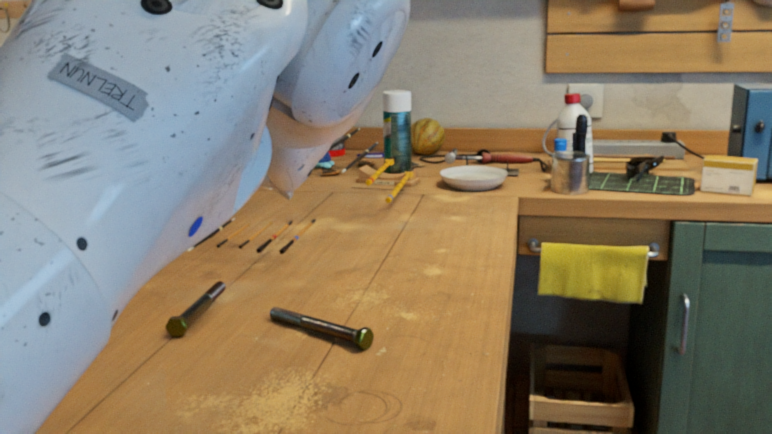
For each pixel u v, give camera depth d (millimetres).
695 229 1430
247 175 319
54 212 199
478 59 1913
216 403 714
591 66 1846
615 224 1474
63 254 197
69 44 226
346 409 699
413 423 673
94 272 206
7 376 181
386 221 1322
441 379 752
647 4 1740
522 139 1924
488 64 1912
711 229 1425
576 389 1962
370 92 363
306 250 1170
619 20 1807
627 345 2033
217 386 747
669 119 1863
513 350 2099
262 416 689
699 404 1525
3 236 187
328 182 1636
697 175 1629
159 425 678
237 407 706
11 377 182
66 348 198
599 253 1438
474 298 961
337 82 312
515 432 1785
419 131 1881
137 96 223
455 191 1531
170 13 242
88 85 219
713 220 1420
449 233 1243
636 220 1464
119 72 225
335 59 304
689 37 1787
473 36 1901
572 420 1665
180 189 235
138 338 863
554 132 1904
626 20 1804
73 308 199
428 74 1947
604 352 1913
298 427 670
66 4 234
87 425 681
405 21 344
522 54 1889
